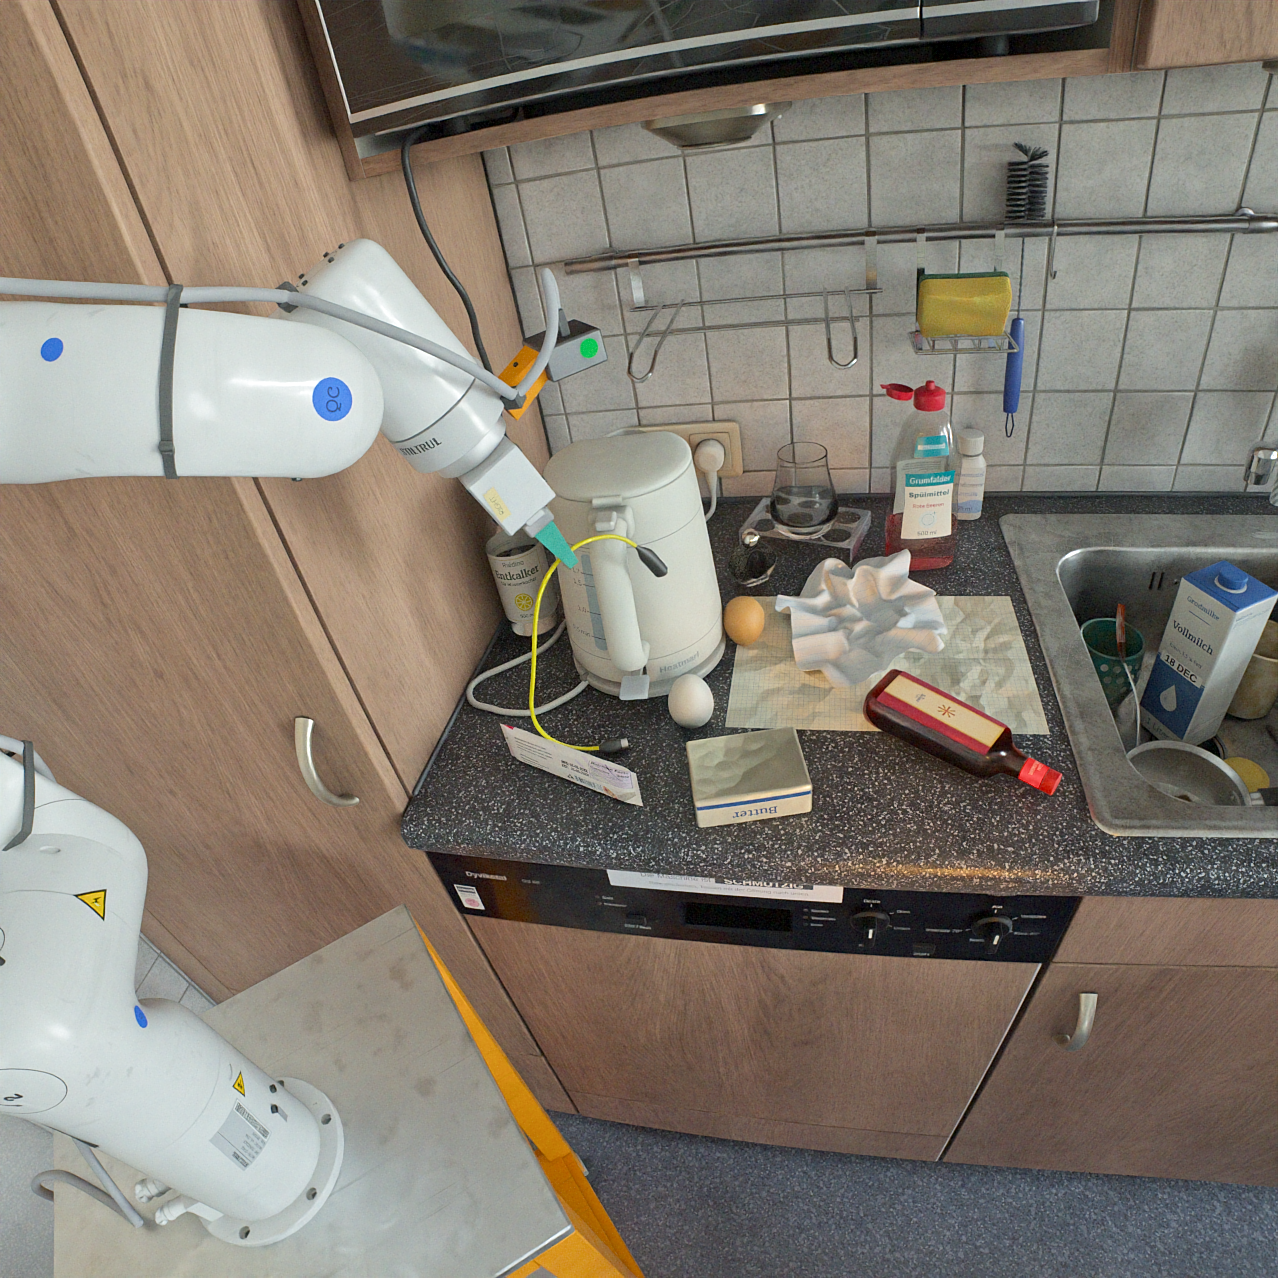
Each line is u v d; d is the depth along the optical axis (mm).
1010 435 868
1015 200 707
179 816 825
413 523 715
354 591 624
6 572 612
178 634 607
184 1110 387
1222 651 683
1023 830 566
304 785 710
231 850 846
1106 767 593
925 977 695
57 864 370
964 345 848
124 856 409
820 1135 1054
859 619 787
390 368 414
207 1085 405
